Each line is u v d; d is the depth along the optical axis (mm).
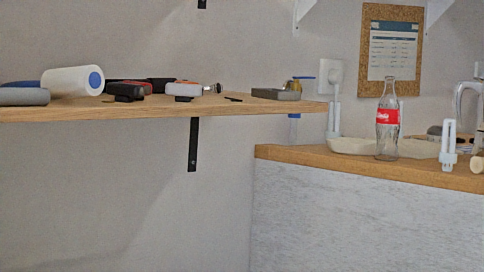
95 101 2231
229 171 2779
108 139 2509
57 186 2416
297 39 2935
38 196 2383
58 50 2404
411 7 3259
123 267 2553
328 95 3031
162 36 2608
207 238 2735
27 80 2234
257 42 2830
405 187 2571
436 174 2520
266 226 2807
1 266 2325
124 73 2533
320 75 2995
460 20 3452
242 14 2789
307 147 2837
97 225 2496
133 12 2544
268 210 2806
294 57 2929
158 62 2603
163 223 2633
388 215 2595
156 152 2609
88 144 2470
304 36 2953
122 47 2526
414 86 3284
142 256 2592
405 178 2567
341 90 3049
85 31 2452
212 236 2747
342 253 2667
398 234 2577
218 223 2759
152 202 2607
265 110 2421
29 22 2349
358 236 2642
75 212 2452
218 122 2746
